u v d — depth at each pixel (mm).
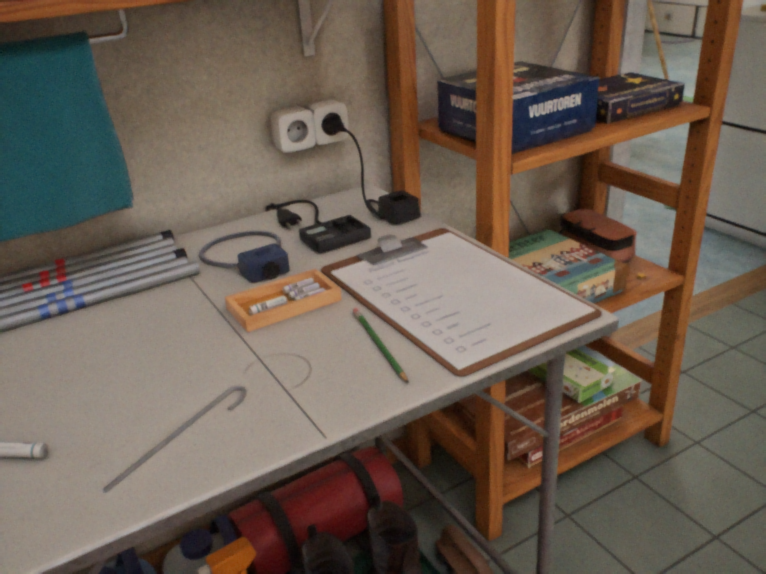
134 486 684
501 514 1465
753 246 2549
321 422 748
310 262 1075
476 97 1088
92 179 932
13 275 1061
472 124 1206
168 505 659
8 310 970
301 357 855
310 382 810
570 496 1577
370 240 1130
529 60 1461
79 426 768
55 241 1120
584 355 1628
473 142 1225
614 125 1257
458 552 1419
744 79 2414
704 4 5478
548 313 898
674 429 1746
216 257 1110
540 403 1552
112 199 959
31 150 884
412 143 1318
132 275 1039
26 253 1105
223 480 683
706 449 1681
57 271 1064
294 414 762
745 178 2513
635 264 1535
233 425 753
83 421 775
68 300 980
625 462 1658
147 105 1112
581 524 1508
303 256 1094
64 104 880
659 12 5826
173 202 1192
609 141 1213
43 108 870
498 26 1007
